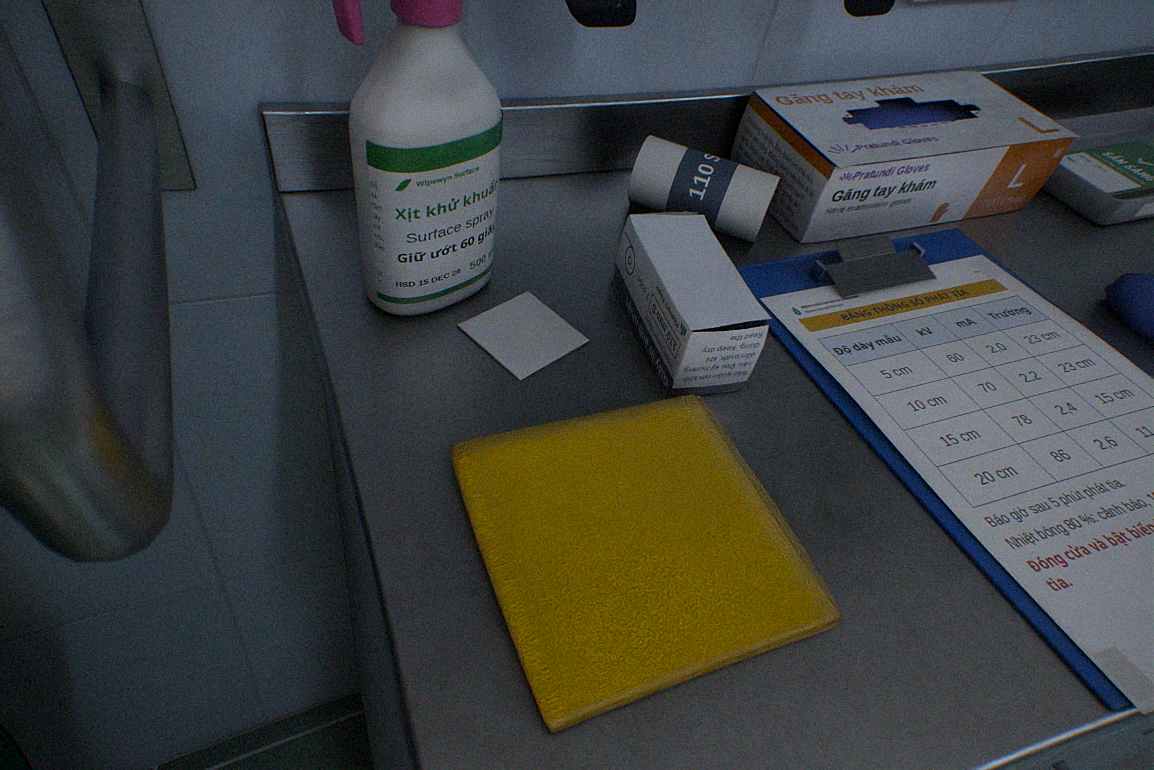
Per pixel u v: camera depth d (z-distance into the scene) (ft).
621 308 1.690
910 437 1.514
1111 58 2.582
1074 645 1.256
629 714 1.070
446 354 1.505
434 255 1.469
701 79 2.063
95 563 2.521
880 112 2.135
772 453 1.451
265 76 1.648
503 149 1.918
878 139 1.944
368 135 1.282
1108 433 1.613
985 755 1.119
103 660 2.904
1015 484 1.476
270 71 1.645
